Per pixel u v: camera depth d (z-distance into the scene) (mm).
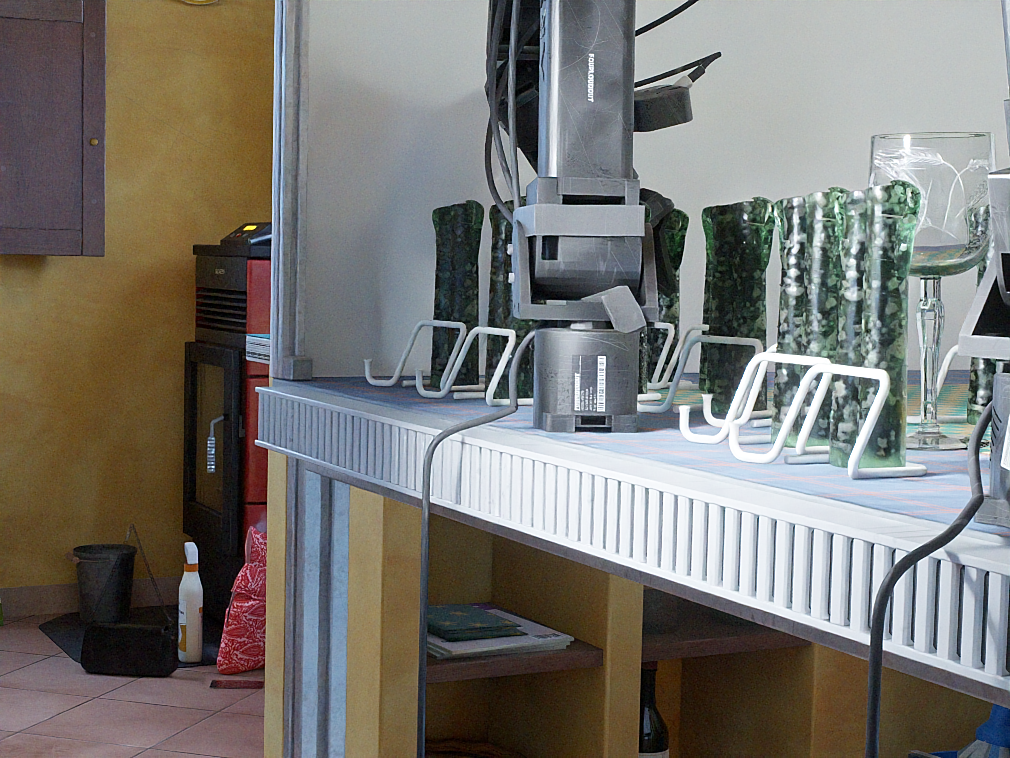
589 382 978
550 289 1003
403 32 1383
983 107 1667
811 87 1571
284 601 2622
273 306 1349
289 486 1351
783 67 1555
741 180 1544
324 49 1354
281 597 2631
